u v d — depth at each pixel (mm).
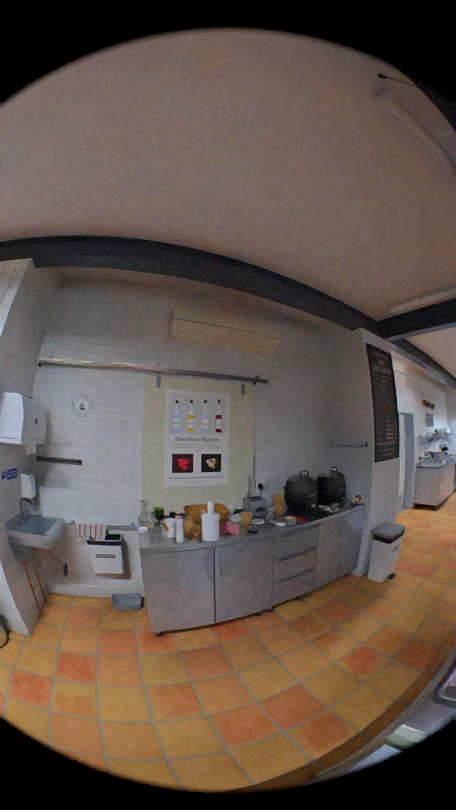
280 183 852
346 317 2211
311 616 1380
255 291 1778
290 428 2483
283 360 2557
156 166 723
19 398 1079
